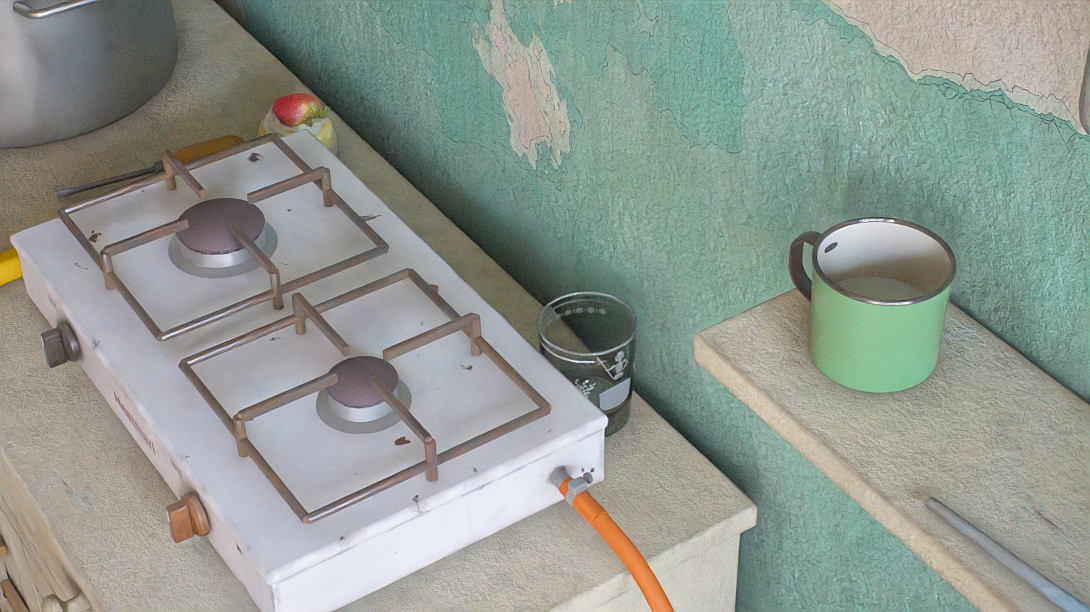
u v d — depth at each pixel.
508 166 1.717
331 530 1.375
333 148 1.880
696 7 1.362
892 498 1.086
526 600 1.429
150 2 1.934
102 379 1.574
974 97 1.143
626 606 1.509
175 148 1.914
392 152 1.933
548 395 1.488
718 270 1.471
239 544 1.371
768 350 1.190
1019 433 1.127
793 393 1.158
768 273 1.411
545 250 1.716
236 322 1.564
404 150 1.905
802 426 1.135
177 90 2.000
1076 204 1.102
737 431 1.539
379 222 1.671
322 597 1.388
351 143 1.917
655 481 1.527
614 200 1.571
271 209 1.689
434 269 1.617
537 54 1.592
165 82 2.001
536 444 1.444
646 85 1.460
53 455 1.561
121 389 1.510
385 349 1.469
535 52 1.593
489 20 1.644
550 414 1.470
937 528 1.067
